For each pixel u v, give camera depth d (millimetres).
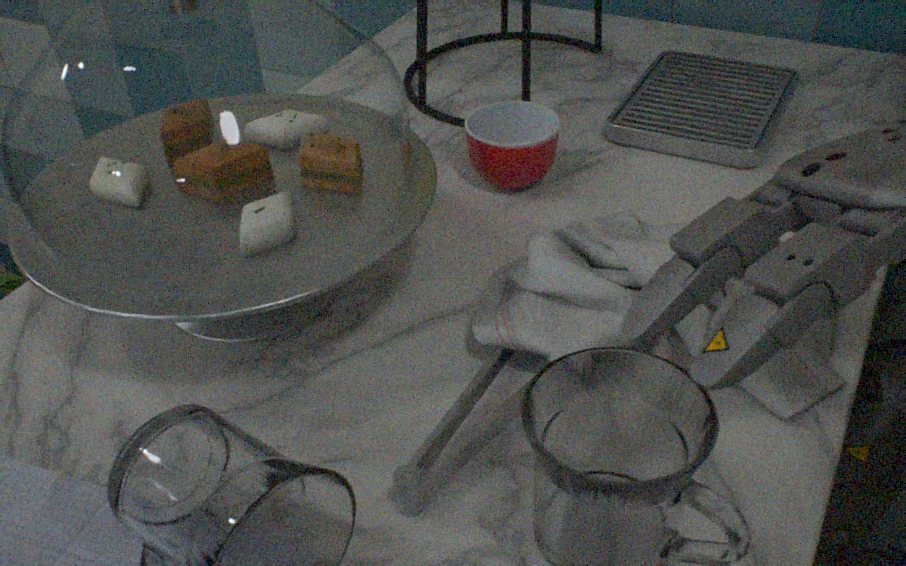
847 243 332
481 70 895
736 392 529
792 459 488
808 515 458
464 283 624
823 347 548
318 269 498
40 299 634
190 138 597
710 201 690
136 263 511
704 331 537
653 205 690
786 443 497
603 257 585
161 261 511
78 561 458
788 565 436
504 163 680
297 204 552
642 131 743
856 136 394
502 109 726
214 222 541
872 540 1034
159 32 1385
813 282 335
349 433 519
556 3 1041
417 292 619
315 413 533
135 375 567
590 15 993
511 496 477
